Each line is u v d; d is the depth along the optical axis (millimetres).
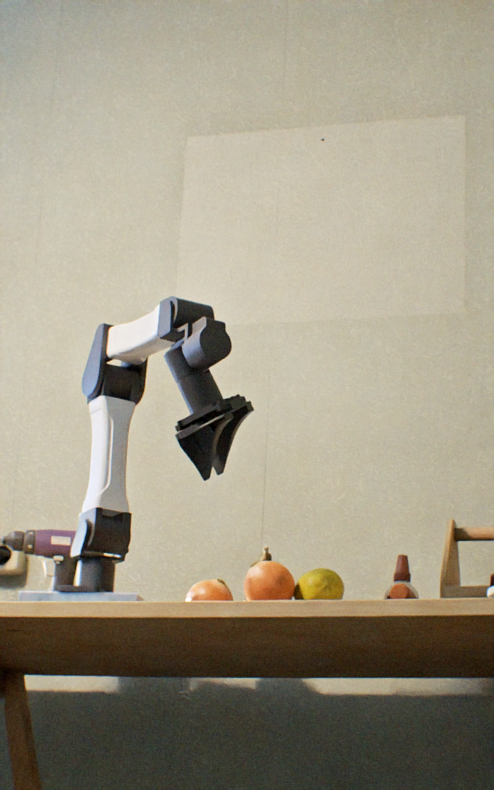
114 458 2843
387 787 3126
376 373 3381
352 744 3168
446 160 3480
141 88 3733
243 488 3383
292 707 3221
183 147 3658
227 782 3211
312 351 3432
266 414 3418
